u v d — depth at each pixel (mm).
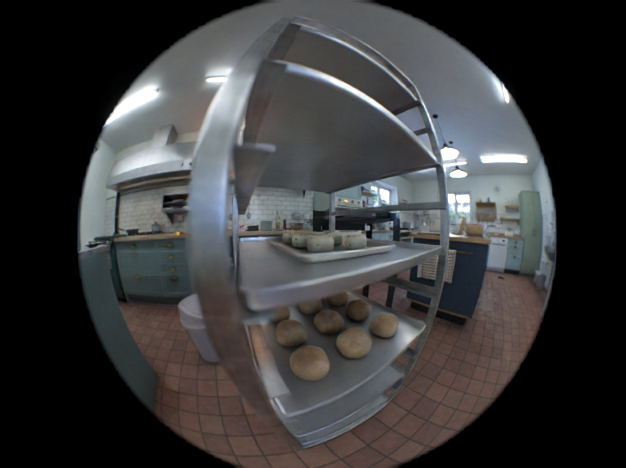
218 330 73
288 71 92
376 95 294
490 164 1489
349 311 441
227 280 78
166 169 1026
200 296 68
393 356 251
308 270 206
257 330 225
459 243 993
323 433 214
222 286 75
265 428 264
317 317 395
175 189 1286
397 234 894
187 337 805
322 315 391
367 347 269
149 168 868
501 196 1670
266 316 96
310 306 468
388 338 321
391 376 346
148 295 943
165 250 1126
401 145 242
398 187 4043
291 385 193
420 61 410
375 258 276
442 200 300
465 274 916
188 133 1445
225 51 349
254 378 84
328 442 202
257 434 206
